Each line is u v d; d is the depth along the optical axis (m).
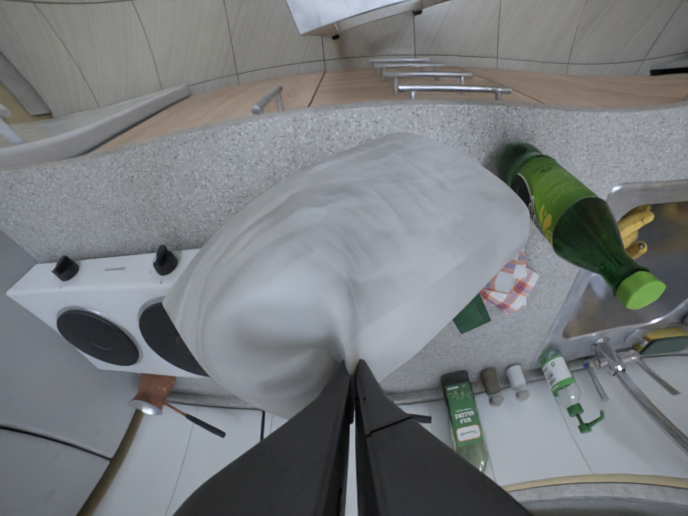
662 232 0.557
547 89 0.636
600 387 0.522
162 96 0.849
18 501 0.413
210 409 0.666
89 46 0.926
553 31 0.937
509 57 1.008
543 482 0.479
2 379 0.393
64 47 0.927
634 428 0.524
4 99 0.932
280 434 0.053
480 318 0.315
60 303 0.383
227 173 0.349
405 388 0.654
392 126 0.323
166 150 0.325
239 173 0.350
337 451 0.052
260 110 0.365
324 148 0.336
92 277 0.376
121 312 0.393
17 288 0.373
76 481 0.475
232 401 0.665
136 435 0.600
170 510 0.483
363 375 0.085
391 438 0.053
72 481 0.470
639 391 0.500
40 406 0.430
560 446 0.516
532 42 0.966
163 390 0.583
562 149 0.333
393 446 0.050
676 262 0.538
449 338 0.546
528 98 0.527
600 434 0.522
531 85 0.673
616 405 0.561
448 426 0.601
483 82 0.670
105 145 0.563
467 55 1.017
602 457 0.492
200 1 0.868
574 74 1.027
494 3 0.892
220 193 0.364
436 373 0.620
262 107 0.373
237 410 0.666
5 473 0.399
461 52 1.011
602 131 0.316
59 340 0.466
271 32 0.958
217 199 0.369
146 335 0.408
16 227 0.377
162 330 0.399
